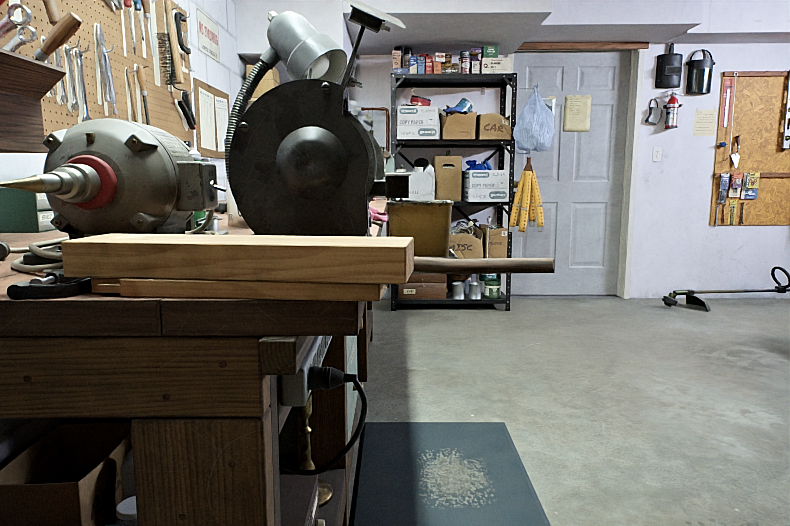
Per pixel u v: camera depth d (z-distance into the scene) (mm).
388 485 1874
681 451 2129
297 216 742
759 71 4489
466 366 3070
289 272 561
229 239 601
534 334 3693
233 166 733
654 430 2303
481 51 4144
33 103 1052
